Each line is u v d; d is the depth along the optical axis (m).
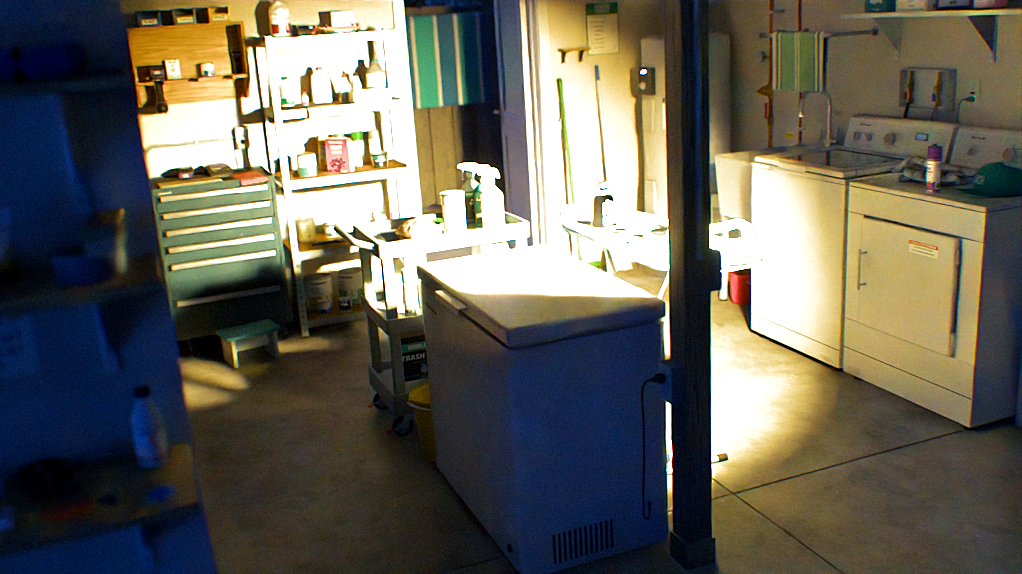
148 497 1.667
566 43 6.171
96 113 1.695
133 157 1.734
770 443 3.855
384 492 3.662
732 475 3.617
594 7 6.171
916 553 3.039
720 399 4.310
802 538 3.167
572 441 2.910
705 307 2.832
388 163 5.715
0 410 1.748
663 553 3.135
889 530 3.179
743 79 6.143
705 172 2.726
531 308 2.926
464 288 3.187
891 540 3.121
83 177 1.705
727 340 5.047
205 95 5.416
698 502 2.991
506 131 7.029
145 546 1.899
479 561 3.158
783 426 3.999
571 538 2.990
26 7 1.548
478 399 3.109
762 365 4.674
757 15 5.908
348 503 3.595
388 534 3.360
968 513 3.248
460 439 3.377
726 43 5.933
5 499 1.692
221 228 5.140
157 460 1.777
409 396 3.868
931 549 3.055
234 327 5.235
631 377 2.936
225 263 5.224
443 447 3.607
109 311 1.779
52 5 1.631
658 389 2.983
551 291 3.089
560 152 6.330
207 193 5.072
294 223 5.354
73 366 1.778
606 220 3.759
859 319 4.269
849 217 4.258
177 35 5.291
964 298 3.725
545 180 6.336
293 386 4.799
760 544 3.149
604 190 3.747
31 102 1.653
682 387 2.876
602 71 6.310
